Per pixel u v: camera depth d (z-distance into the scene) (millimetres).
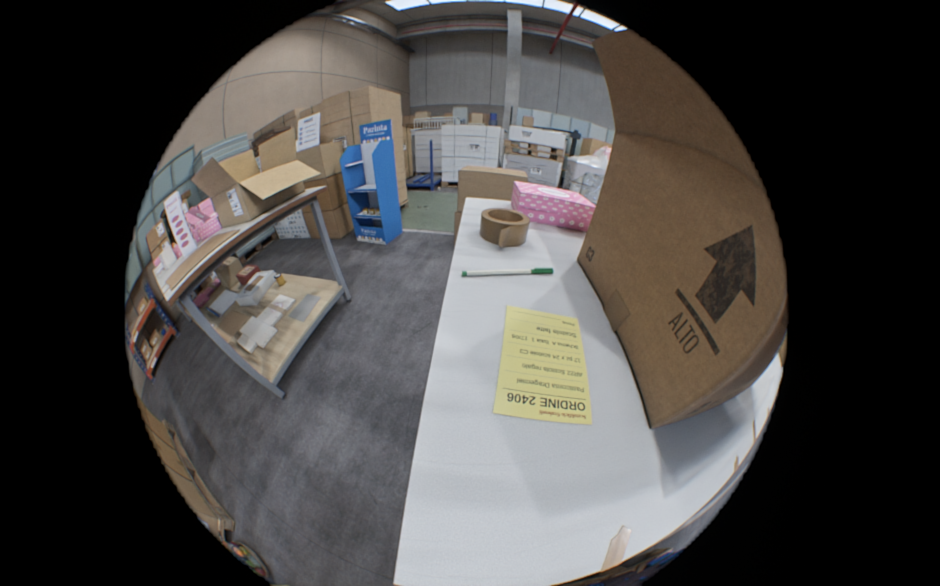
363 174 1965
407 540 98
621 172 211
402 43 3172
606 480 123
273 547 301
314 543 420
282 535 386
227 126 1075
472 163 3718
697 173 86
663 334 157
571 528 98
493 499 125
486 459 151
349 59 2363
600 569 56
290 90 1735
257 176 566
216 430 653
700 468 91
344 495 637
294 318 1144
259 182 564
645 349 183
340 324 1359
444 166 3853
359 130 1720
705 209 90
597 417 170
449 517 115
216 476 440
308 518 509
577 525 99
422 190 3973
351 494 646
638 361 193
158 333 798
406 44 3607
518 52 2828
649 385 167
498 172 1525
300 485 619
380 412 954
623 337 228
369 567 397
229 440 649
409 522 110
